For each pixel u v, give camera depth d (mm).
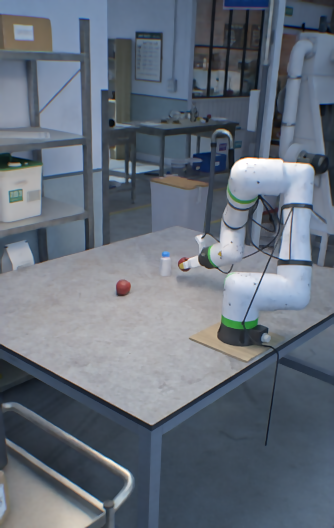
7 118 3057
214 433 2960
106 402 1758
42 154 3299
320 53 4335
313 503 2535
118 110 9493
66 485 1258
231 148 4368
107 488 2552
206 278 2738
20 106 3092
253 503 2516
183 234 3364
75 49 3239
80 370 1909
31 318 2245
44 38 2681
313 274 2868
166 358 2014
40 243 3456
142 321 2274
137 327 2223
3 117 3037
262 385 3412
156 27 8856
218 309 2418
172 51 8785
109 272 2741
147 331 2196
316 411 3193
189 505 2484
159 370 1937
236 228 2403
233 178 2033
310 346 3903
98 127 3548
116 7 9205
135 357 2009
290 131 4425
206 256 2502
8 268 2978
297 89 4296
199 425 3016
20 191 2818
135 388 1827
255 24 12353
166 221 5030
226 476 2666
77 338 2114
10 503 1235
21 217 2880
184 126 7364
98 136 3571
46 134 2920
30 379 3335
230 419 3080
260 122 4219
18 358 2002
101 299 2447
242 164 2007
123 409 1719
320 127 4465
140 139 9781
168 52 8867
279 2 3903
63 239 3624
